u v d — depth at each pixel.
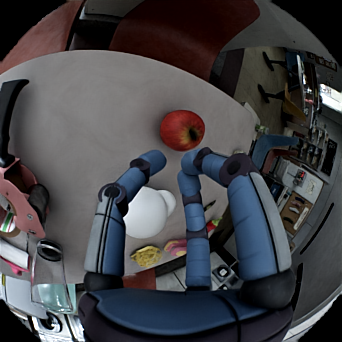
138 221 0.162
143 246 0.329
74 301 0.333
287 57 0.695
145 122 0.180
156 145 0.209
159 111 0.182
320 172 2.824
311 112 1.457
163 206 0.188
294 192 2.102
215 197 0.394
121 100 0.147
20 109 0.065
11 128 0.065
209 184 0.341
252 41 0.258
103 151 0.169
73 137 0.136
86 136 0.146
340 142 1.539
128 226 0.162
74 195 0.171
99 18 0.184
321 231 1.854
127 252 0.308
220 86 1.005
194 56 0.384
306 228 3.194
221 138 0.281
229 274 2.104
